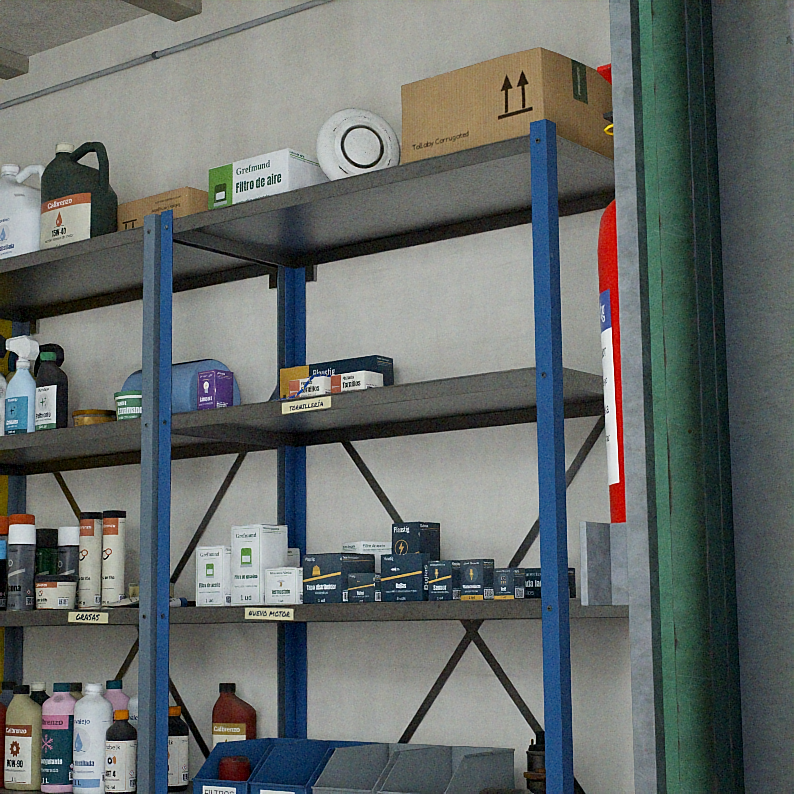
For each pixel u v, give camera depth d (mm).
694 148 1304
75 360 4279
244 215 3308
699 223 1297
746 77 1331
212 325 3969
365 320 3660
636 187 1342
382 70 3710
